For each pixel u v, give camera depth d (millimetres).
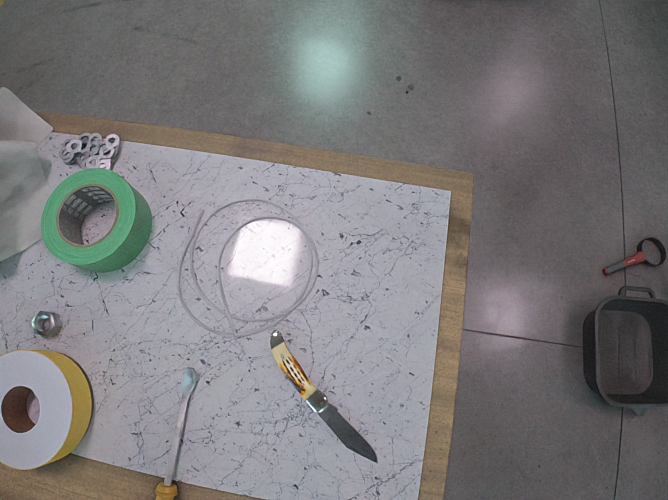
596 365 1193
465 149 1505
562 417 1264
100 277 490
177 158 534
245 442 446
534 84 1593
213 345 473
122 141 539
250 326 479
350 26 1643
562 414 1267
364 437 450
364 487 436
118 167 529
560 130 1540
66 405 407
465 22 1666
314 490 434
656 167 1512
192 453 441
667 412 1267
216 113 1523
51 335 463
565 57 1637
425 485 439
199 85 1555
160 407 453
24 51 1599
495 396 1280
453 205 526
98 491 428
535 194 1465
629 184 1488
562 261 1401
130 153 535
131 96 1538
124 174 526
